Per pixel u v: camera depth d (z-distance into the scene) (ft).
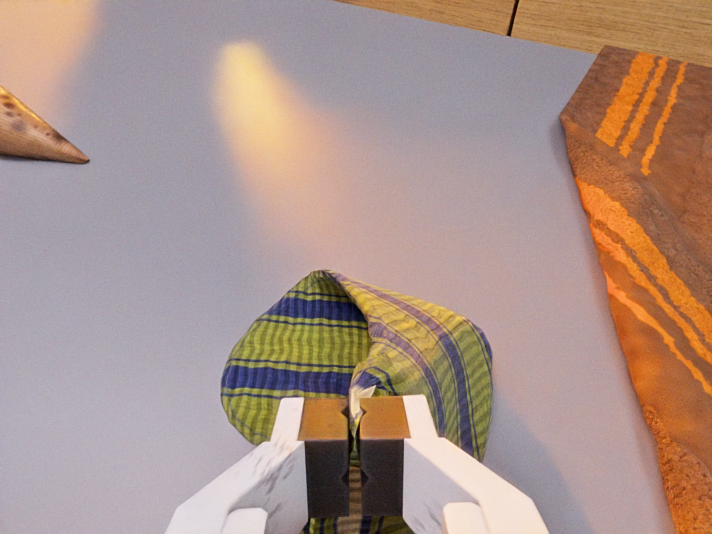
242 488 0.234
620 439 0.605
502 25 2.037
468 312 0.737
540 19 1.952
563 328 0.715
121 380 0.668
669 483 0.543
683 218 0.849
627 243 0.755
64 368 0.681
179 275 0.793
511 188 0.930
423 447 0.268
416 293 0.762
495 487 0.233
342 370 0.657
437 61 1.279
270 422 0.610
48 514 0.556
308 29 1.422
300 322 0.710
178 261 0.814
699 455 0.543
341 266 0.802
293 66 1.271
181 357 0.691
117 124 1.096
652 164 0.952
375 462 0.283
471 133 1.055
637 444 0.600
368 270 0.795
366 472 0.285
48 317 0.740
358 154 1.009
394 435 0.281
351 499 0.355
